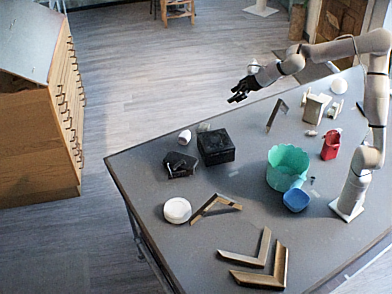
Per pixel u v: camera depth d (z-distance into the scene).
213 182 1.537
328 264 1.226
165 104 3.469
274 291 1.157
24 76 1.834
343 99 2.017
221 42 4.522
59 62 2.306
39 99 1.953
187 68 4.001
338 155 1.656
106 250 2.254
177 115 3.332
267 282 1.158
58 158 2.288
